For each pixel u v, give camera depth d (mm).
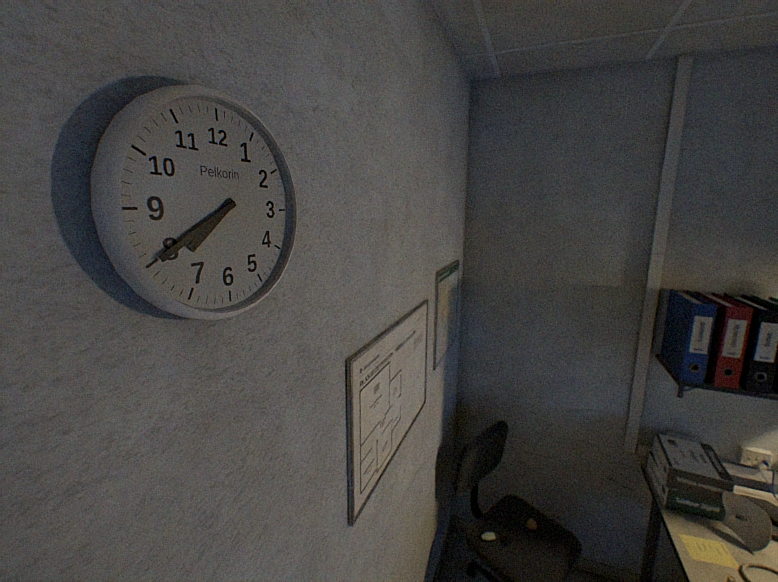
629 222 1654
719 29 1279
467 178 1886
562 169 1718
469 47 1448
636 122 1583
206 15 406
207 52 410
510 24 1266
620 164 1630
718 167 1506
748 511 1369
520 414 1989
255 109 484
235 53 447
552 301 1832
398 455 1171
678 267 1614
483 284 1946
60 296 300
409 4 966
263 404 544
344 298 754
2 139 260
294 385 613
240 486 511
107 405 340
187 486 429
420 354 1292
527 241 1829
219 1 420
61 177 294
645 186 1609
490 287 1935
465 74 1672
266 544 575
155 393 383
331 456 753
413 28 1007
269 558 585
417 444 1377
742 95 1442
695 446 1604
